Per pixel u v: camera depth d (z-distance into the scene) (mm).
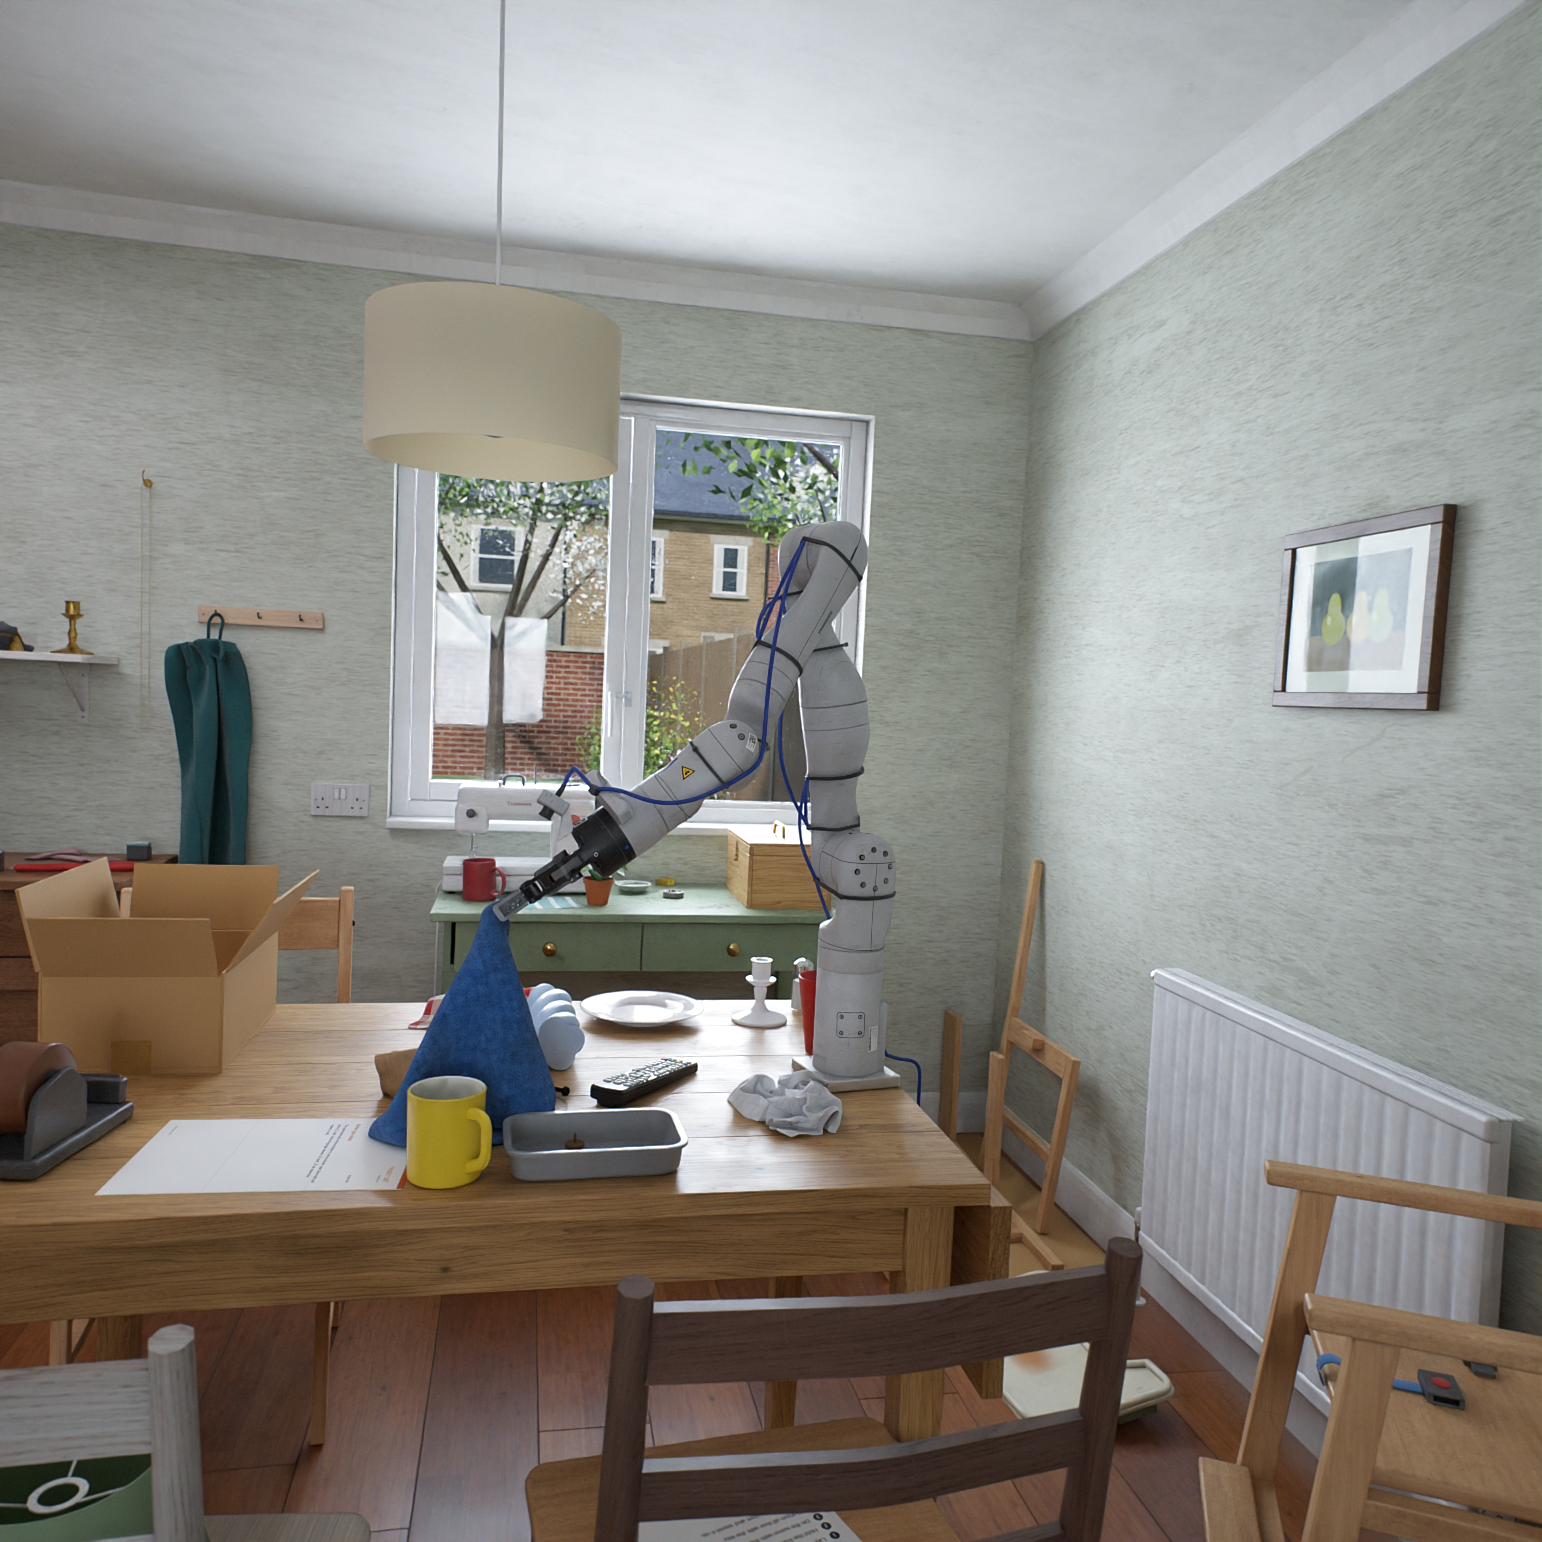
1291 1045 2134
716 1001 2101
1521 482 1801
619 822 1413
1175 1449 2161
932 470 3504
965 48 2131
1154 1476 2083
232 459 3151
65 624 3106
